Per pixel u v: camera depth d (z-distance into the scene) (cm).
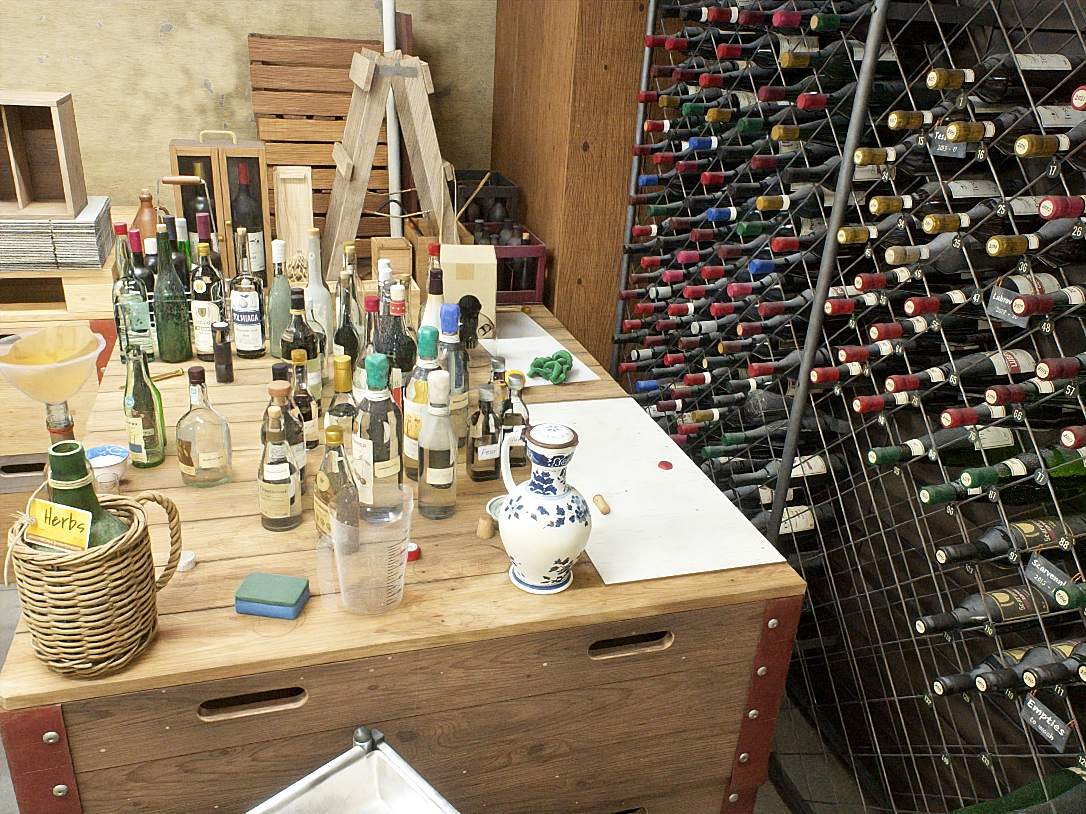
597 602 139.5
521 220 309.1
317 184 294.8
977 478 137.2
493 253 245.5
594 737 148.6
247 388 205.5
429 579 142.2
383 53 263.1
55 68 291.0
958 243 144.9
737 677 152.7
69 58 290.9
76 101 296.4
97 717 119.0
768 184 200.2
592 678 142.7
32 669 118.7
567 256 272.9
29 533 112.1
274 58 275.5
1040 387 132.9
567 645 138.2
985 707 178.0
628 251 259.5
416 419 164.8
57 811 123.0
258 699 143.5
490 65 329.7
